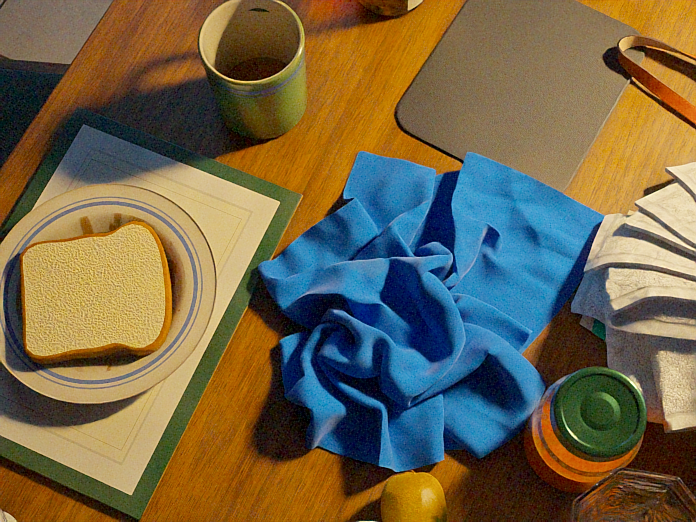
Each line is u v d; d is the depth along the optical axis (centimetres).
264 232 85.7
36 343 79.8
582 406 69.3
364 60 92.1
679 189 83.7
